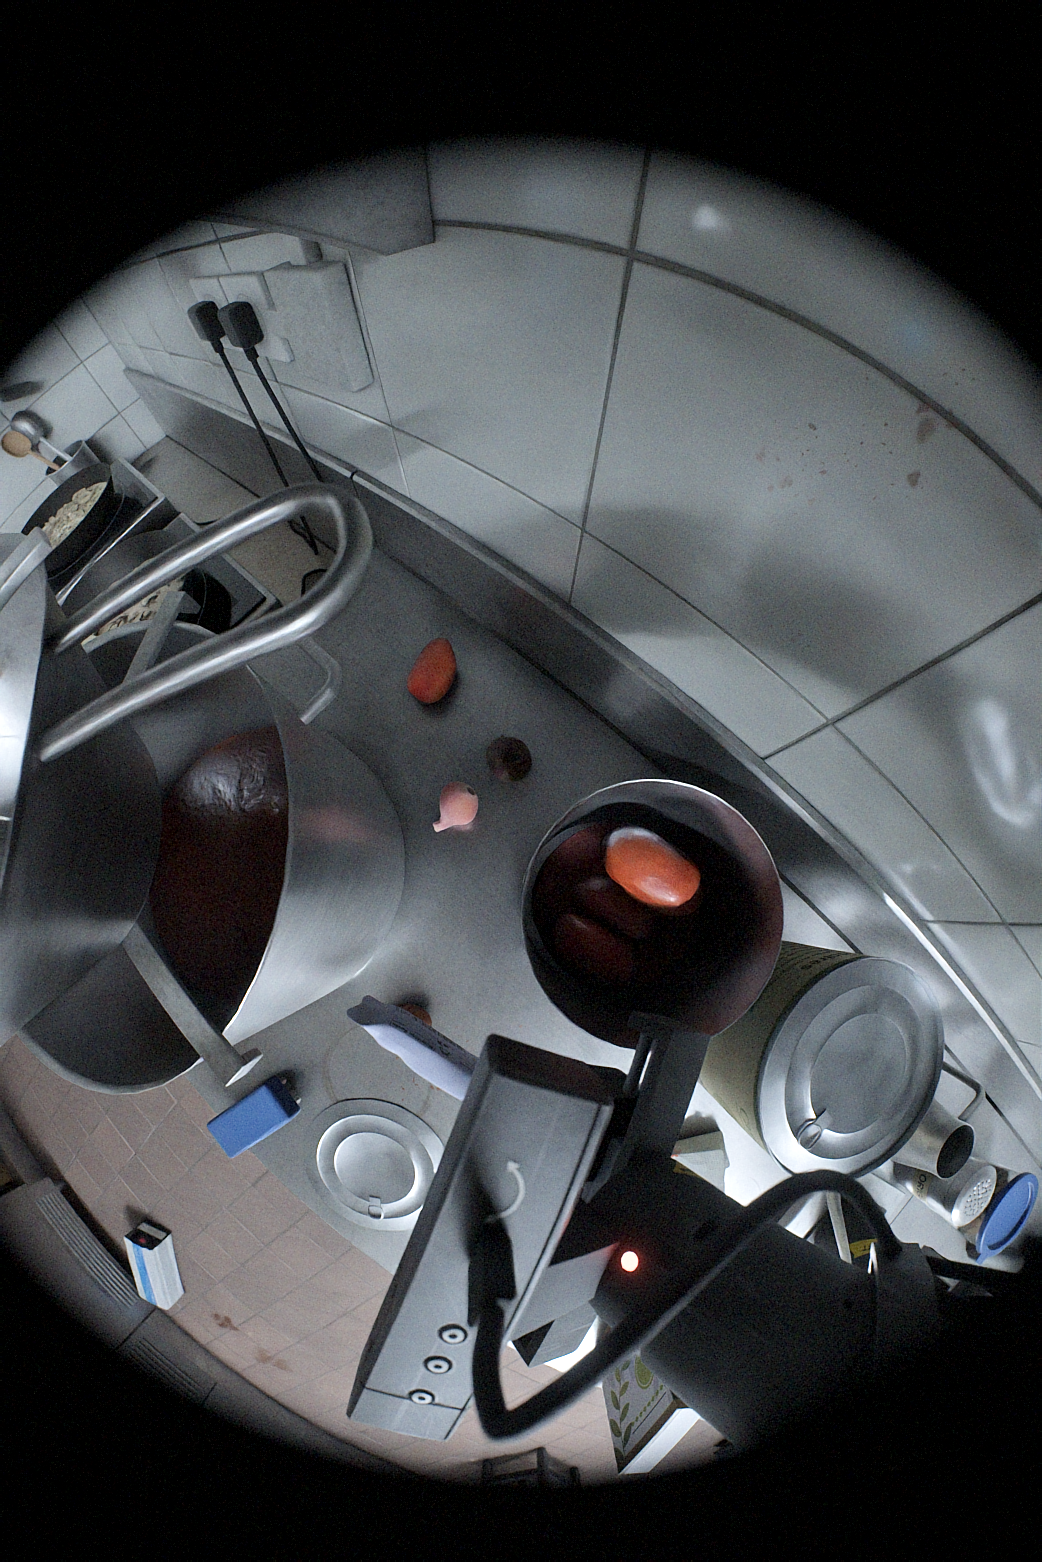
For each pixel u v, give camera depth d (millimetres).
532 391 168
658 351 116
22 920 72
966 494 83
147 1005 246
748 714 260
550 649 360
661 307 99
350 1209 296
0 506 443
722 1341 52
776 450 122
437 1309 60
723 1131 317
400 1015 186
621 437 163
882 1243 60
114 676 221
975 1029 261
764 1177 305
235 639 72
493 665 403
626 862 253
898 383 73
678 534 190
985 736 137
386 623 413
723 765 305
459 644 408
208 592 425
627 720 362
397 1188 303
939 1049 193
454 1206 68
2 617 111
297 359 209
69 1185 949
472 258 112
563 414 171
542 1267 65
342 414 277
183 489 599
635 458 169
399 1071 328
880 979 204
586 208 74
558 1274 71
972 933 219
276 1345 859
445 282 129
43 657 74
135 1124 1047
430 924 354
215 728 332
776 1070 195
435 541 341
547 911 297
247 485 574
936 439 78
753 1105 195
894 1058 194
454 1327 59
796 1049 197
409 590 421
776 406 108
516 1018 339
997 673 115
